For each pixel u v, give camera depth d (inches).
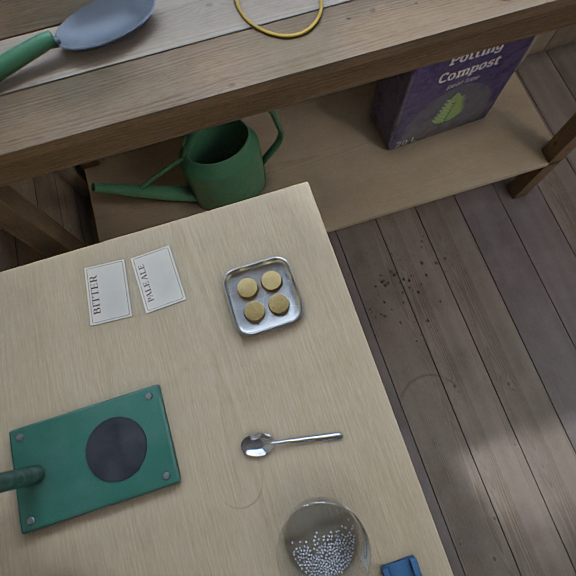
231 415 22.20
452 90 42.63
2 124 22.76
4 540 20.84
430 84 40.43
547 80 62.11
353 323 23.38
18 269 24.70
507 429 49.20
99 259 24.75
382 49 23.59
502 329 52.36
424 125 46.78
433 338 52.26
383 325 52.84
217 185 42.28
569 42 63.11
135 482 20.97
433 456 48.59
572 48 63.55
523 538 46.13
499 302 53.29
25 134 22.55
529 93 61.68
